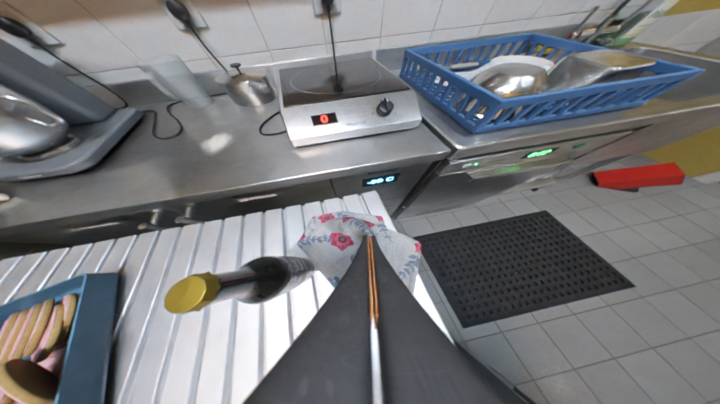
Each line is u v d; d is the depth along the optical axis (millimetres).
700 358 704
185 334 227
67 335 222
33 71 383
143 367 209
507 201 1203
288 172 366
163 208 405
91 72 519
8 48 359
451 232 1079
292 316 241
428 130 428
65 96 422
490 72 410
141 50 494
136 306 250
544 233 1046
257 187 365
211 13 453
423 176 563
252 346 216
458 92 417
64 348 211
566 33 674
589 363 713
